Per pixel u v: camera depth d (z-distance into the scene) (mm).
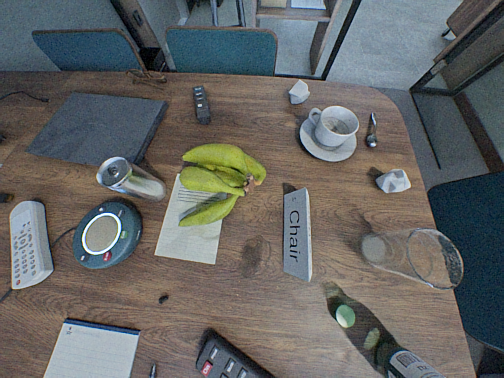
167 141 362
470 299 315
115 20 1071
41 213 298
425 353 215
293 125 370
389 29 1799
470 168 1111
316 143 344
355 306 240
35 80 466
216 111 392
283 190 313
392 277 253
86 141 342
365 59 1589
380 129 362
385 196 303
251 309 243
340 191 309
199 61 504
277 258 269
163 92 423
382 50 1645
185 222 265
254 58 475
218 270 264
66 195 320
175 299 250
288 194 296
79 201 314
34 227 276
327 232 282
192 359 221
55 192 323
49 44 482
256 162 291
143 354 224
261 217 295
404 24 1840
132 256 274
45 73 477
